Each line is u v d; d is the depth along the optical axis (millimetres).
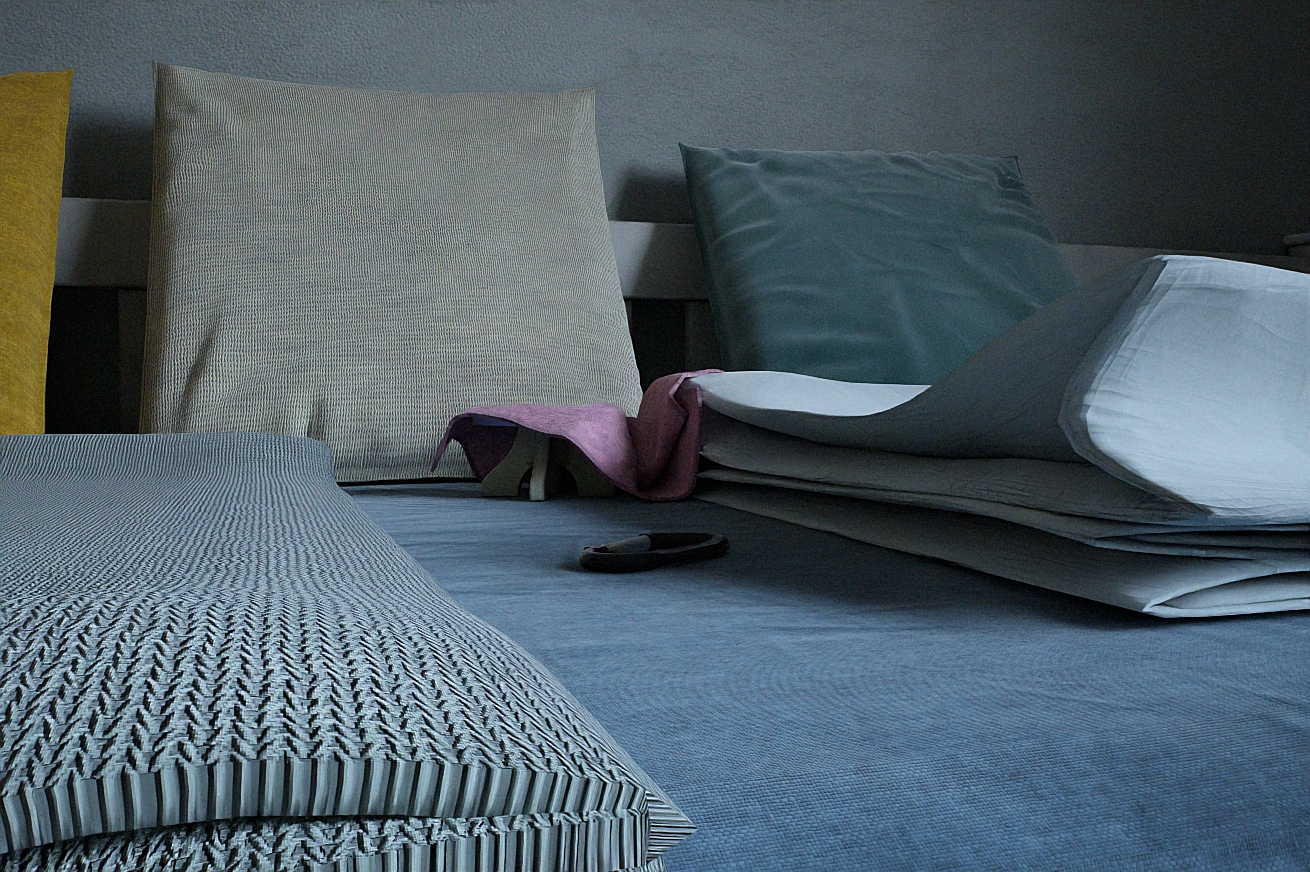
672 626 317
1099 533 324
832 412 608
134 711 119
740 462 620
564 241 960
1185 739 224
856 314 965
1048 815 198
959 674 267
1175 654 285
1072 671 269
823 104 1250
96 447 701
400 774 115
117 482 638
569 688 254
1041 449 420
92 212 961
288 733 118
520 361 882
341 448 841
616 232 1112
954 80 1303
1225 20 1432
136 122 1027
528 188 970
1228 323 330
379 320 858
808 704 243
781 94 1233
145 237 975
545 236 949
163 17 1032
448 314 873
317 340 842
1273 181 1463
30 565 299
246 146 900
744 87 1219
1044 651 289
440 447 736
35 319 818
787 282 989
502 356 877
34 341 810
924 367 949
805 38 1241
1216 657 282
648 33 1183
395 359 851
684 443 699
